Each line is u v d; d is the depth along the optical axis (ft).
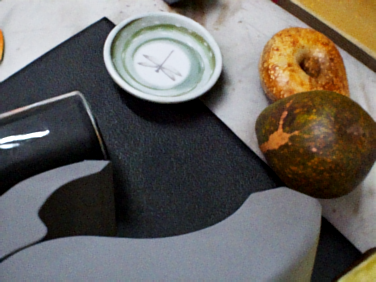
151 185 0.870
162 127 0.946
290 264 0.286
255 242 0.308
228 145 0.951
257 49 1.128
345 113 0.714
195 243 0.303
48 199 0.375
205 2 1.194
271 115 0.834
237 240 0.309
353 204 0.926
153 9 1.145
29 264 0.269
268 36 1.162
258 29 1.171
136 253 0.289
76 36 1.047
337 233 0.876
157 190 0.867
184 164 0.908
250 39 1.144
